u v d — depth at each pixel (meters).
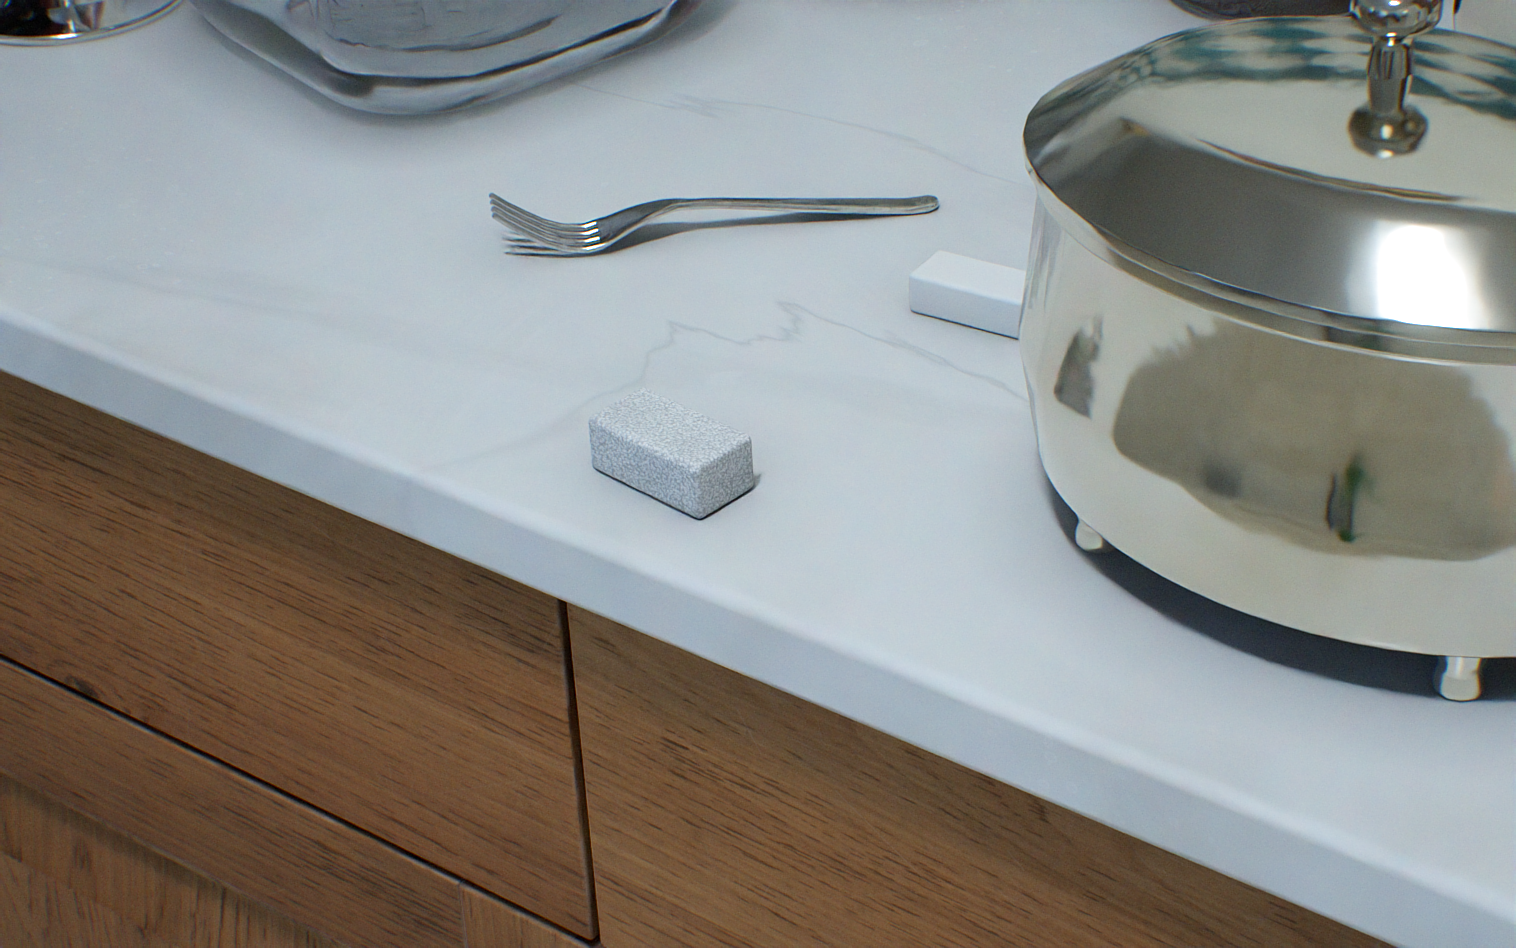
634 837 0.784
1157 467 0.636
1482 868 0.589
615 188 0.883
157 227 0.873
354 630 0.822
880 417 0.756
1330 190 0.593
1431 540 0.604
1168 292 0.612
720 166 0.893
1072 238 0.641
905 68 0.951
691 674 0.734
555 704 0.778
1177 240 0.606
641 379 0.779
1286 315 0.590
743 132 0.914
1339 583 0.620
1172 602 0.676
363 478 0.757
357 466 0.756
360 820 0.870
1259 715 0.636
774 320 0.805
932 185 0.874
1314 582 0.623
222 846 0.932
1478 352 0.579
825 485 0.728
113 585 0.895
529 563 0.729
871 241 0.844
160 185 0.898
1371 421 0.595
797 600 0.683
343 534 0.802
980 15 0.986
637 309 0.814
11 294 0.838
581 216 0.867
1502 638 0.619
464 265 0.842
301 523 0.813
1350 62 0.628
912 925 0.726
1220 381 0.612
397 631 0.809
